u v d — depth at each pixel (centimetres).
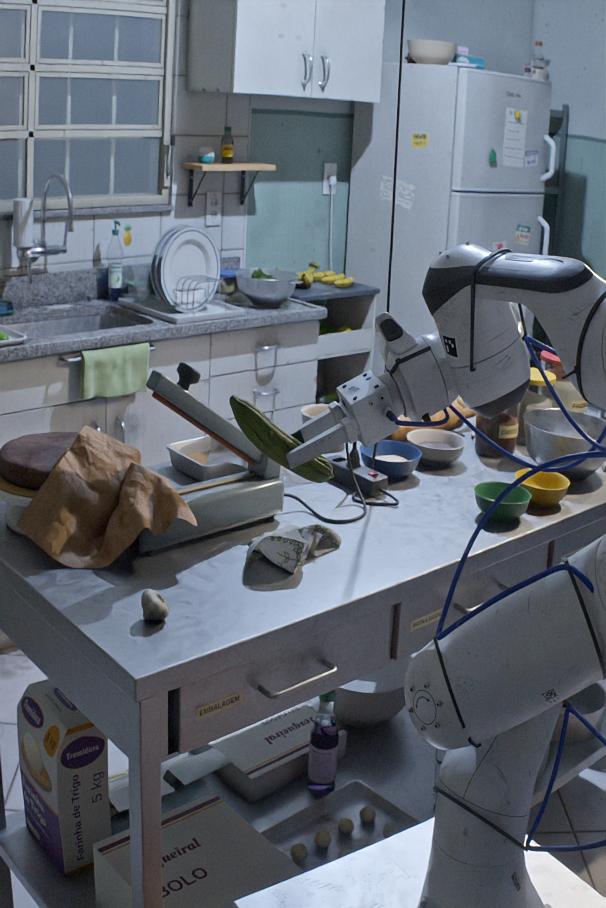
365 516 202.8
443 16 467.5
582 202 506.9
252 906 123.1
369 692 268.7
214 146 398.0
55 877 195.5
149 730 147.7
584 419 240.2
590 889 128.3
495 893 110.3
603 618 92.4
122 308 361.1
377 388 129.6
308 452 129.7
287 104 417.6
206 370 352.9
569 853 251.9
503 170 413.2
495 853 109.6
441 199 406.4
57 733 190.2
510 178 417.4
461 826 109.7
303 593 169.9
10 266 350.5
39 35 341.1
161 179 388.8
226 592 168.2
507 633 99.9
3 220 342.6
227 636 154.6
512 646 99.2
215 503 185.5
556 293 106.4
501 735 111.6
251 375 367.1
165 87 379.6
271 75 369.4
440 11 465.4
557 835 258.7
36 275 355.1
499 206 416.3
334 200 447.1
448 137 399.0
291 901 124.5
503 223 420.4
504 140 409.4
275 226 428.0
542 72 485.0
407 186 419.3
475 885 110.2
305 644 166.6
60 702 196.6
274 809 222.9
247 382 366.5
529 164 424.1
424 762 243.1
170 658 147.2
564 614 95.8
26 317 344.4
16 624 179.0
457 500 214.2
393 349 131.9
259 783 224.8
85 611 158.2
